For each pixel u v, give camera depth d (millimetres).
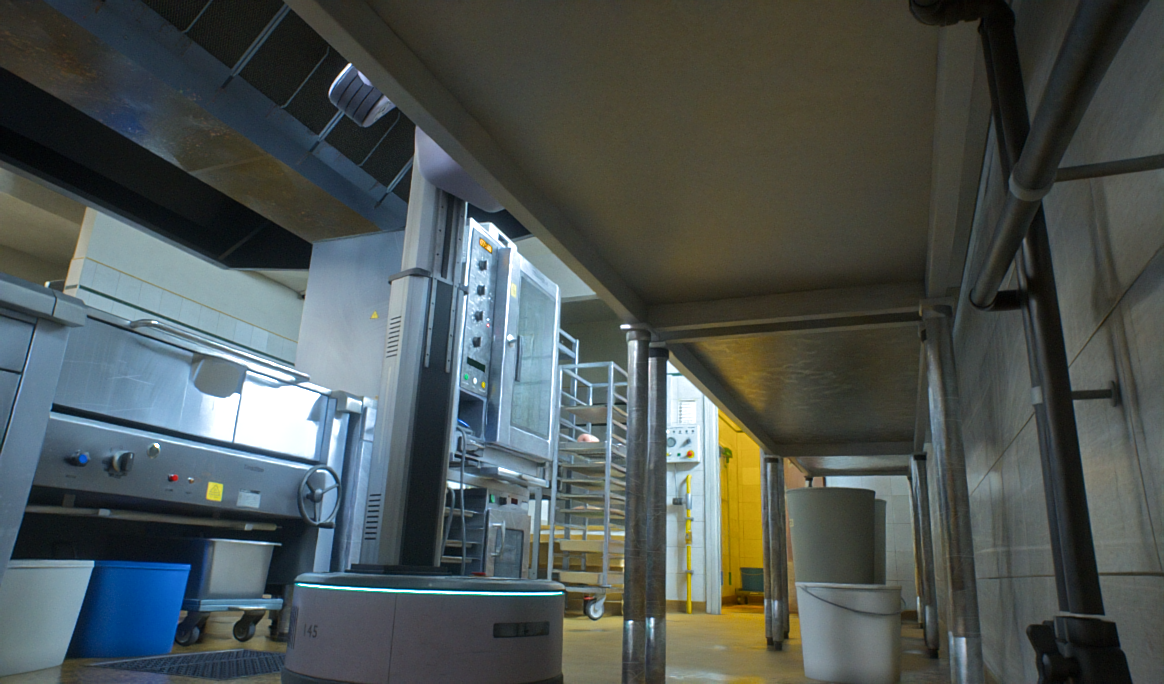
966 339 1711
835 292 1540
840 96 932
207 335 6605
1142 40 496
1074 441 558
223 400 2409
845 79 900
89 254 5636
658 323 1662
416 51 879
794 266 1446
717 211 1239
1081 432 721
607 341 9081
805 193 1171
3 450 1755
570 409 5028
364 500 2861
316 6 732
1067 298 737
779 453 3366
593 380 9003
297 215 3790
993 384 1323
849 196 1175
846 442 3265
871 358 2024
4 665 1812
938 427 1378
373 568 1527
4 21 2484
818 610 2214
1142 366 535
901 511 5535
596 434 8786
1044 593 971
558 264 7212
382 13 819
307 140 3300
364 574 1435
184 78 2782
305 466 2676
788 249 1372
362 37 791
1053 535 583
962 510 1319
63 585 1906
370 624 1263
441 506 1645
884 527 3925
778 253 1391
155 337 2180
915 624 5178
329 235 4010
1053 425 567
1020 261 646
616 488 5159
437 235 1755
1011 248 506
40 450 1829
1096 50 277
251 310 7105
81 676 1753
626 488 1556
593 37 846
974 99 924
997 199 1112
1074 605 532
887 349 1941
